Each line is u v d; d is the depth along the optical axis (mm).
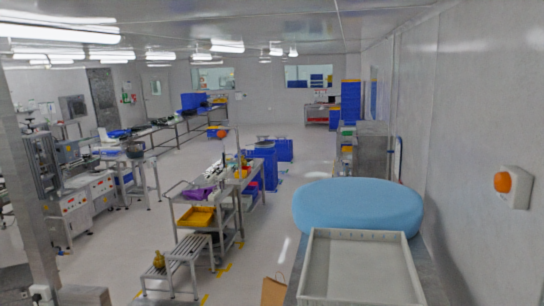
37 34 1651
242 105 12254
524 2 736
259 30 2267
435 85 1483
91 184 4766
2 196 3857
